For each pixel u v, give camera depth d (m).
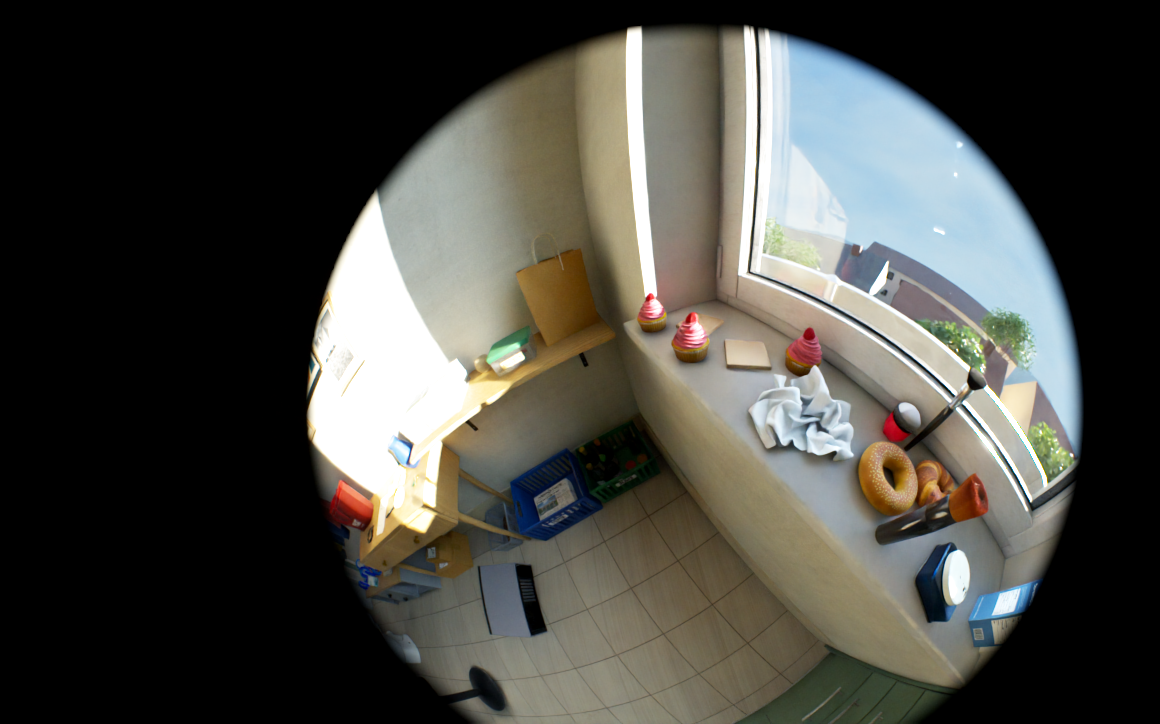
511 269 0.436
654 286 0.415
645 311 0.385
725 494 0.628
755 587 0.814
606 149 0.201
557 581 0.780
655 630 0.669
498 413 0.707
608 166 0.236
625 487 1.128
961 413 0.147
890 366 0.233
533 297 0.436
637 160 0.194
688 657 0.569
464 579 0.585
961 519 0.064
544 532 0.867
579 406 1.009
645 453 1.327
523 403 0.777
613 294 0.624
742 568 0.887
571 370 0.856
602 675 0.443
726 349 0.361
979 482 0.059
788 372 0.335
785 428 0.246
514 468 0.930
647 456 1.313
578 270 0.481
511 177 0.215
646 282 0.397
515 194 0.269
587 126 0.169
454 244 0.234
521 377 0.472
